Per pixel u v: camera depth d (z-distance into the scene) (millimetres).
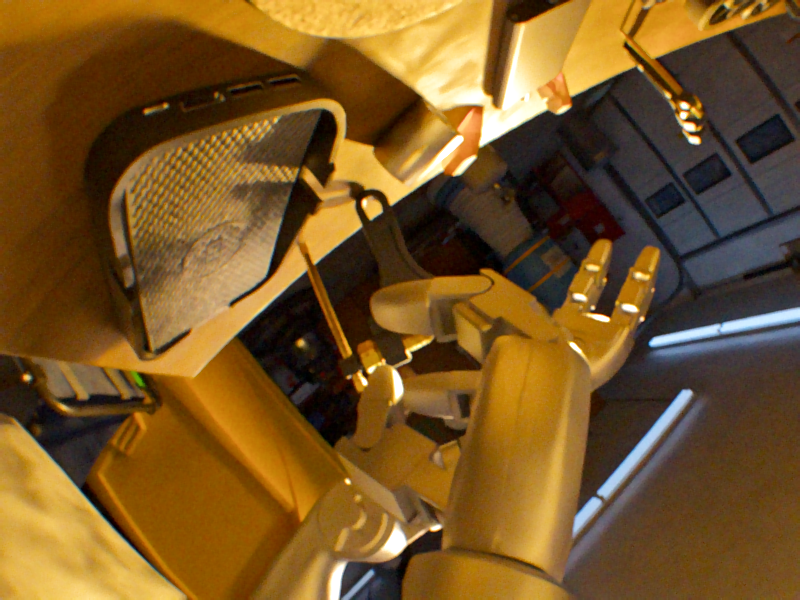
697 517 2379
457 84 214
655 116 3683
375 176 250
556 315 423
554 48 220
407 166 209
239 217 145
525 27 174
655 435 3321
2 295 64
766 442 2436
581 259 6694
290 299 2607
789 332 3181
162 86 72
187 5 57
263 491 1276
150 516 1184
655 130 3821
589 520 3090
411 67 166
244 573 1289
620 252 5857
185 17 60
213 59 80
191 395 1166
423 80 185
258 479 1249
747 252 4213
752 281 4453
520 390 132
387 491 140
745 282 4545
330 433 5170
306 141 139
